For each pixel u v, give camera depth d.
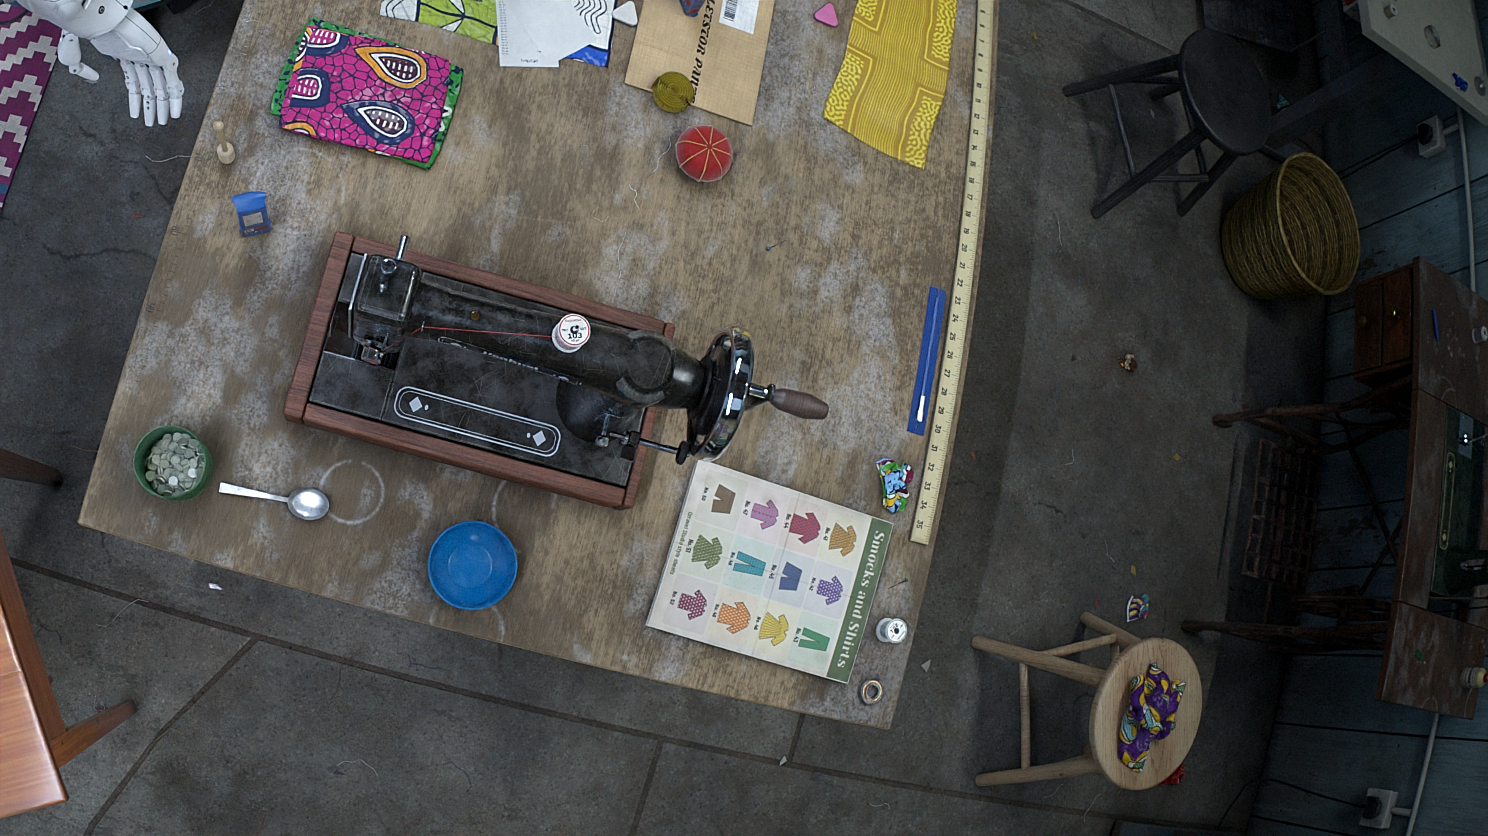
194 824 2.152
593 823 2.147
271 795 2.162
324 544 1.393
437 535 1.394
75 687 2.199
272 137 1.477
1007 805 2.131
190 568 2.237
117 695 2.197
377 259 1.134
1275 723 2.124
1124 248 2.337
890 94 1.487
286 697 2.194
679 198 1.462
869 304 1.438
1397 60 1.745
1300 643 2.037
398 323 1.127
